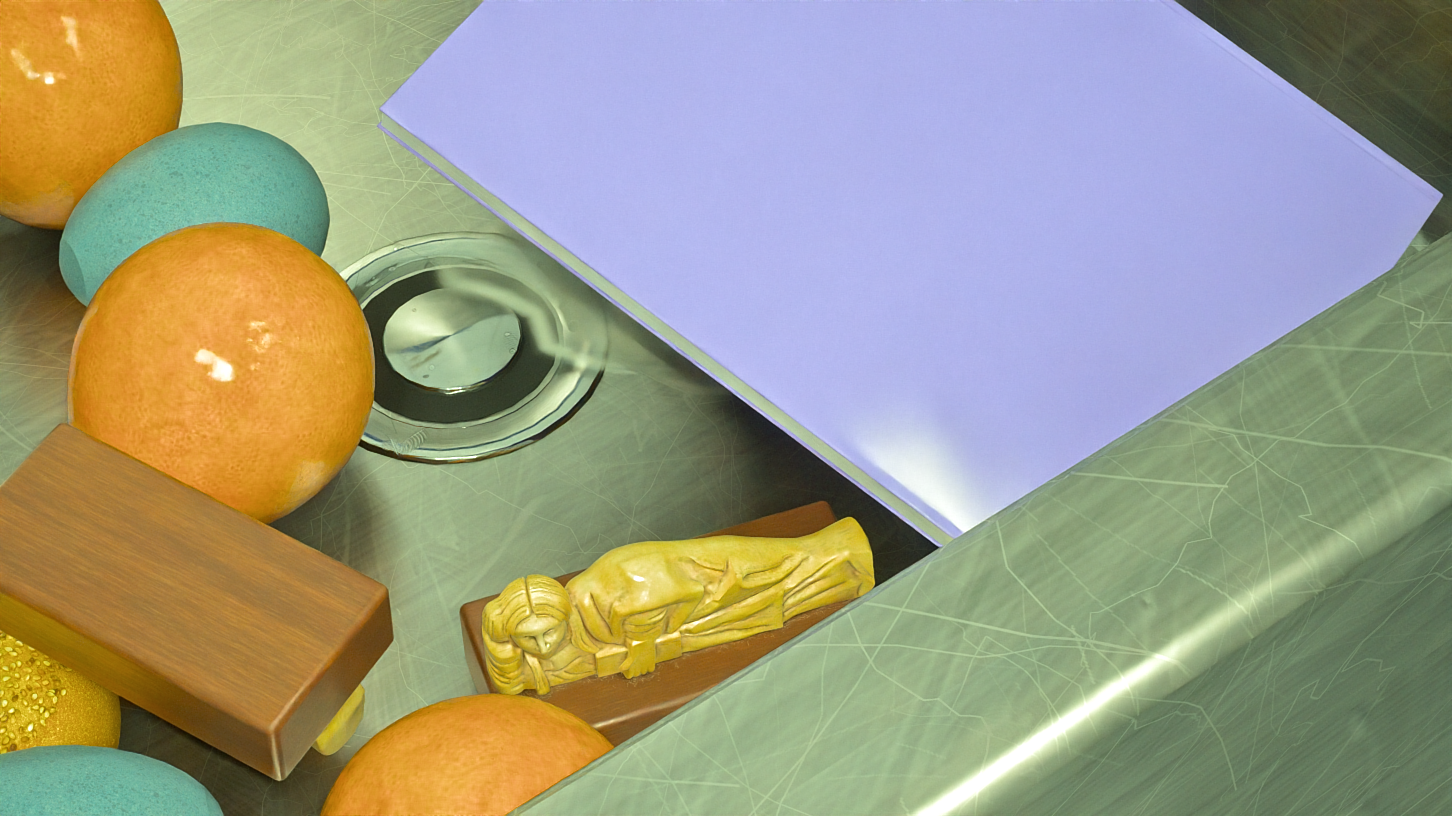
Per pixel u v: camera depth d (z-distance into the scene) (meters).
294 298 0.704
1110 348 0.695
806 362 0.678
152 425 0.695
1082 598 0.388
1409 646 0.429
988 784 0.367
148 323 0.696
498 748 0.598
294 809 0.688
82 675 0.685
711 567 0.675
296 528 0.748
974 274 0.697
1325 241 0.720
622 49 0.704
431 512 0.752
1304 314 0.710
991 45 0.725
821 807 0.364
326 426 0.710
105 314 0.705
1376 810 0.490
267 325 0.697
